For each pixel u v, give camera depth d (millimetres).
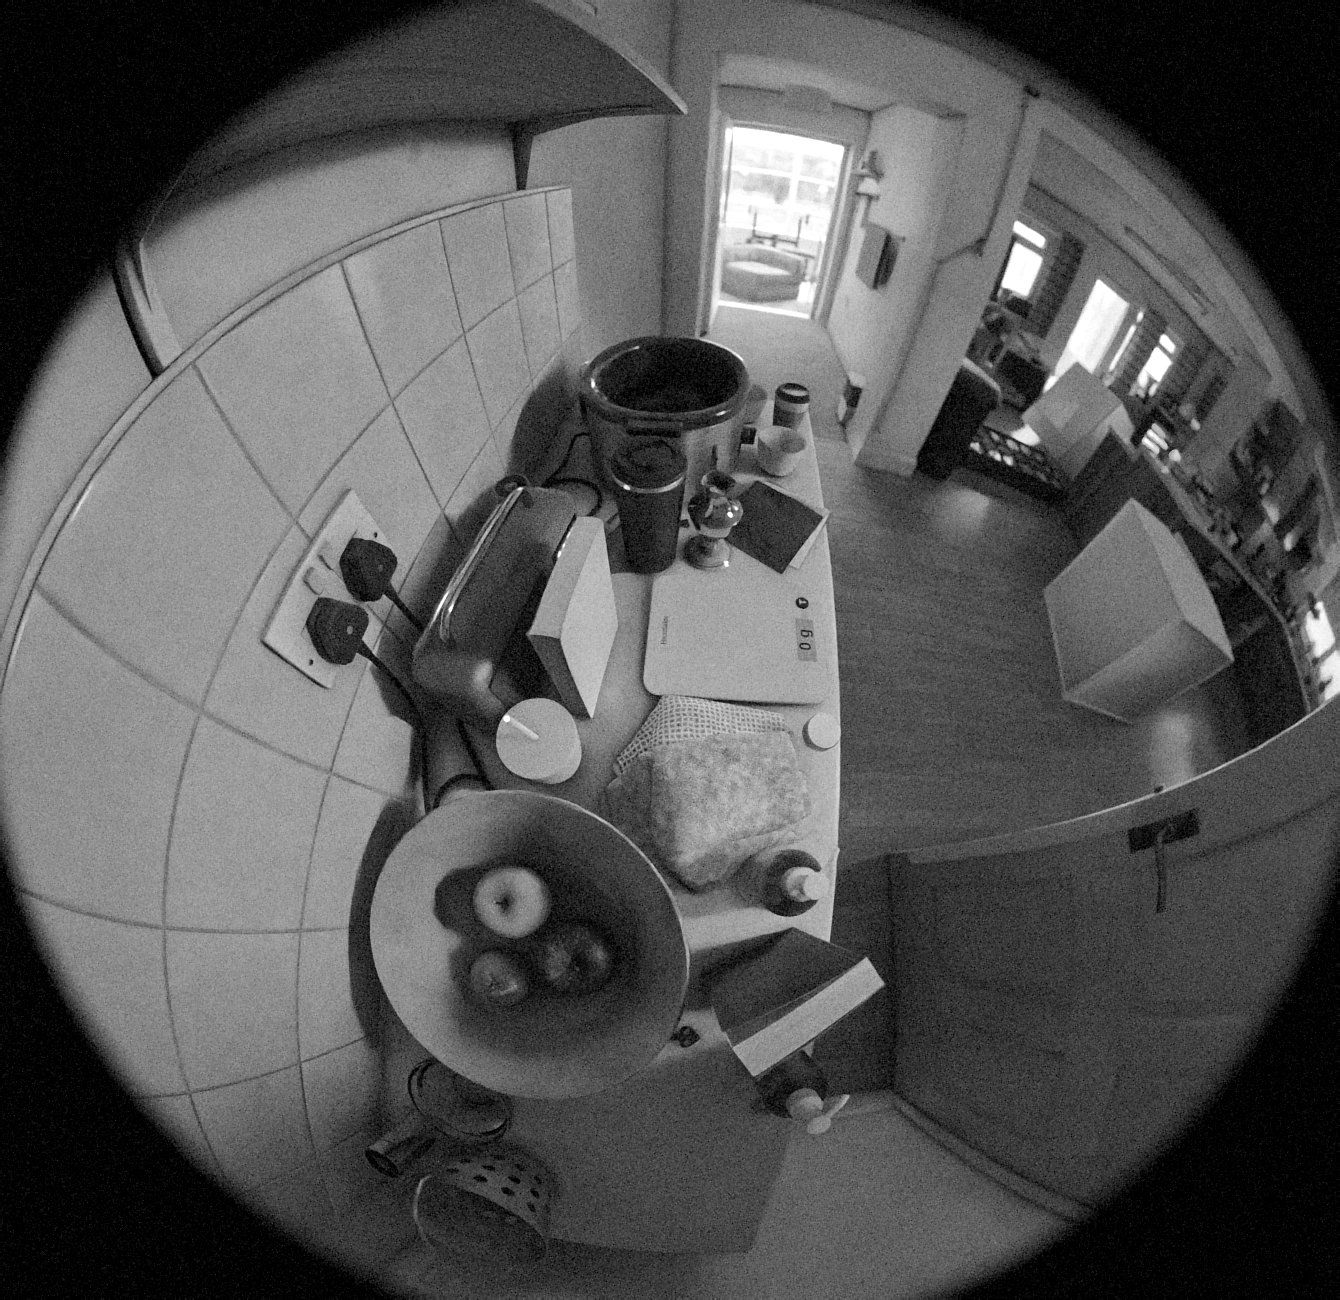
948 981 787
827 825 437
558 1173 222
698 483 596
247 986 140
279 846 219
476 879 377
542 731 382
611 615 494
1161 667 1052
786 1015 211
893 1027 948
